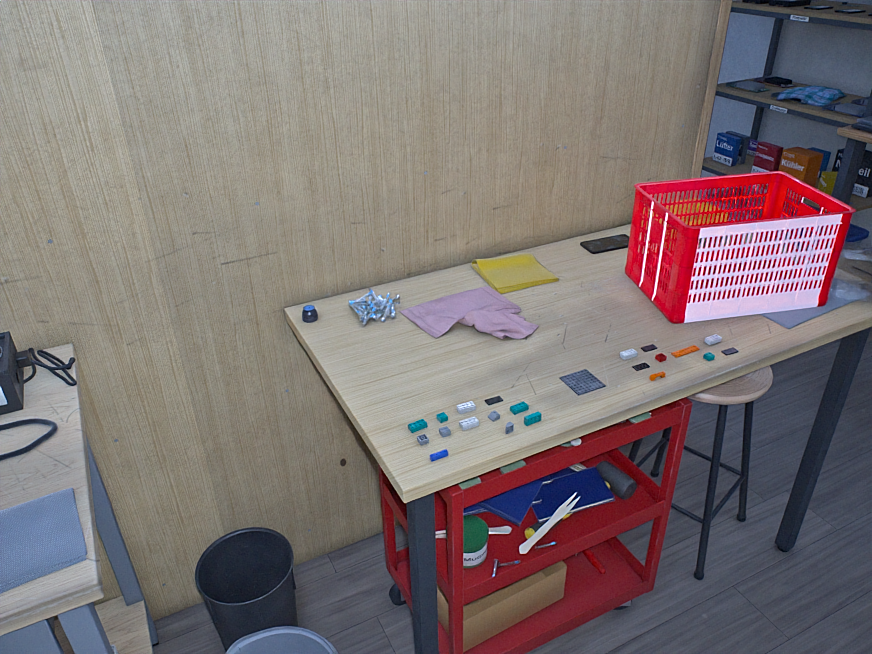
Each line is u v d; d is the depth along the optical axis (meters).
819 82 3.406
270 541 1.842
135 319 1.498
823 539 2.105
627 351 1.433
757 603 1.917
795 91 3.188
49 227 1.338
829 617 1.875
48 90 1.237
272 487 1.883
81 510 1.036
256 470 1.832
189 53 1.312
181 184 1.414
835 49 3.295
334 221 1.608
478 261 1.782
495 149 1.718
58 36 1.207
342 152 1.540
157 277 1.478
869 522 2.159
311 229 1.590
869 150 3.270
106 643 1.051
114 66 1.266
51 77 1.230
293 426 1.822
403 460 1.176
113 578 1.780
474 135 1.673
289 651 1.610
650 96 1.865
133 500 1.702
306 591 1.980
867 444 2.468
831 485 2.299
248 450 1.791
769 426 2.563
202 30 1.305
